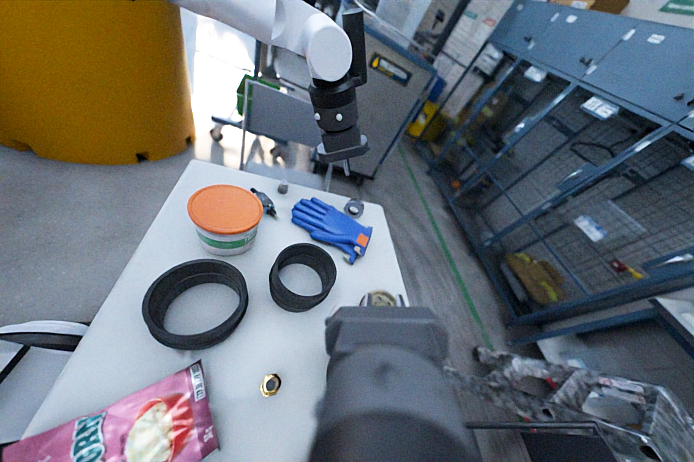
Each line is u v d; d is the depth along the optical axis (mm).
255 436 303
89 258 907
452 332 1513
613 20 1487
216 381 320
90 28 814
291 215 578
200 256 416
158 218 427
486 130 2425
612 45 1471
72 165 1101
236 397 319
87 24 804
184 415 259
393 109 1499
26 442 217
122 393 276
